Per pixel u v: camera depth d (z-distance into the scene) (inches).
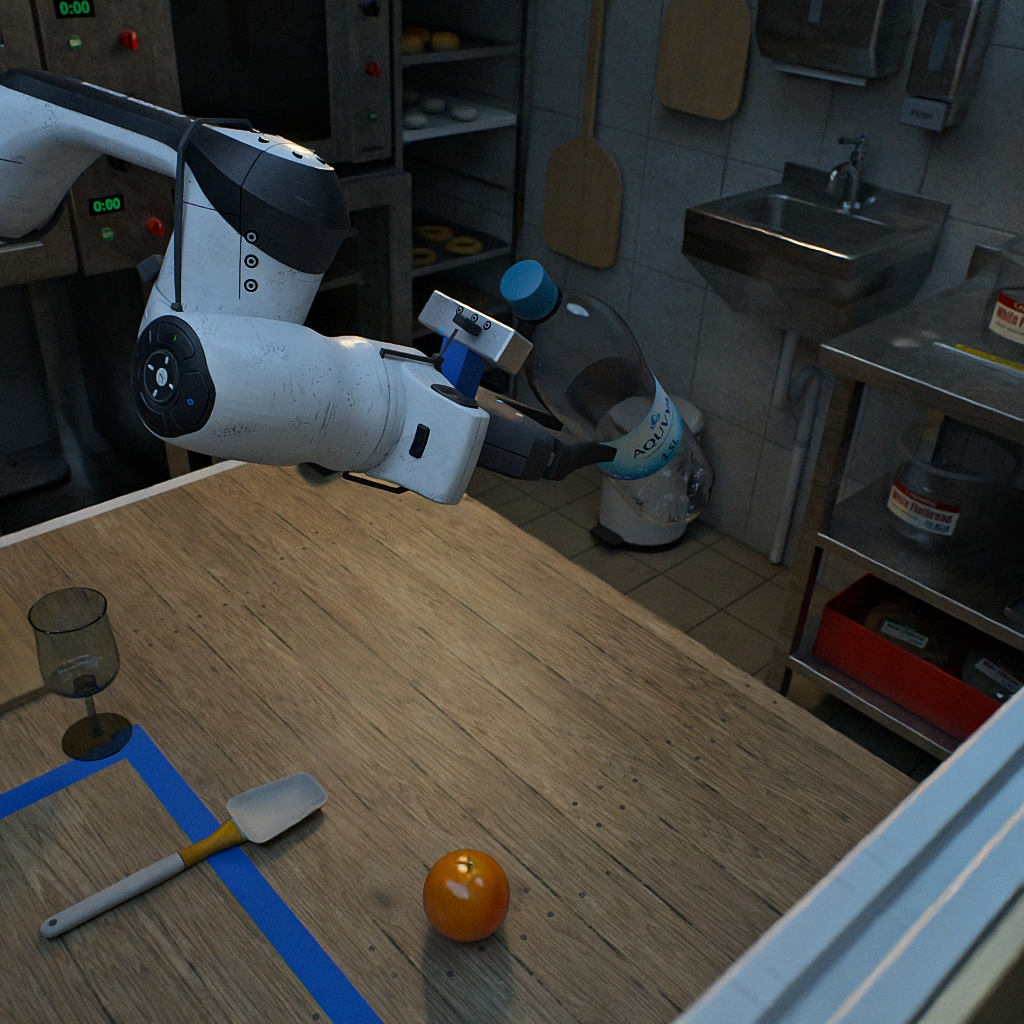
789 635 84.85
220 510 60.62
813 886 40.07
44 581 54.16
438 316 28.53
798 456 101.94
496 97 118.08
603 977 36.42
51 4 69.34
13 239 28.63
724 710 48.18
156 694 47.41
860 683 83.17
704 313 106.55
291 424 23.60
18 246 74.39
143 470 112.28
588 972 36.55
